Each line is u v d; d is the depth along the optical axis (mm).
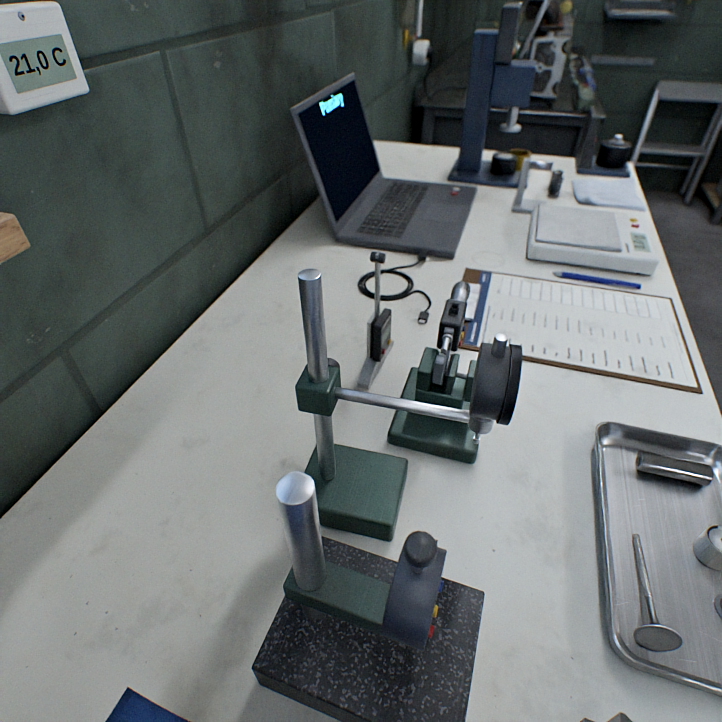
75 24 461
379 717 308
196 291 738
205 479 497
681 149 3075
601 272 813
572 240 812
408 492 483
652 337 667
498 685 354
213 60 670
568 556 430
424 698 315
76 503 476
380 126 1516
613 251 794
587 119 1173
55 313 503
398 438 515
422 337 678
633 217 897
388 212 965
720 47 2824
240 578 417
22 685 357
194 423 557
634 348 649
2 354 455
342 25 1072
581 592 405
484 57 1000
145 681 358
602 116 1669
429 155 1297
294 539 274
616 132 3260
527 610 395
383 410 570
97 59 494
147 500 478
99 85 500
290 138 940
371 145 1064
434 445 504
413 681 323
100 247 543
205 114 676
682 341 660
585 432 541
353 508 433
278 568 424
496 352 310
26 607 400
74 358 539
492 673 360
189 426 553
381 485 452
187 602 402
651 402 576
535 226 871
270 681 334
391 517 426
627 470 496
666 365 621
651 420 554
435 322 706
